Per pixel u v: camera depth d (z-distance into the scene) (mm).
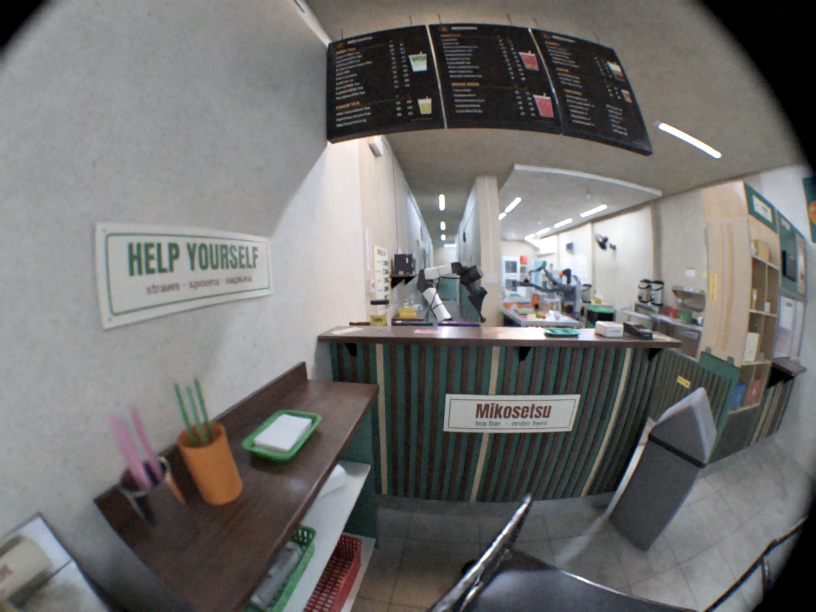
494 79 740
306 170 913
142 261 348
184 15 188
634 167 1789
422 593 810
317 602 715
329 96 951
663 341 676
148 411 374
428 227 8045
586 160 2116
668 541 519
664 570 388
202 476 345
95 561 167
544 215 4927
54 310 196
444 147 2542
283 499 397
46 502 128
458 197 4606
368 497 1003
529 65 657
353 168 1431
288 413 664
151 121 284
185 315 472
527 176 2901
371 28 833
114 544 223
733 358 588
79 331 243
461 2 561
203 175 461
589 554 746
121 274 309
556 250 7081
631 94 501
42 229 152
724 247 594
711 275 776
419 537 1145
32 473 121
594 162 2092
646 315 2788
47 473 149
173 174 382
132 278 332
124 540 220
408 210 3867
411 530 1198
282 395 809
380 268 2074
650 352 781
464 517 1239
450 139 2329
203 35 276
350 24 790
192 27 233
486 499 1188
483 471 1153
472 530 1137
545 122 742
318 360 1103
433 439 1174
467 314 6139
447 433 1148
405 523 1252
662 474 628
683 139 797
